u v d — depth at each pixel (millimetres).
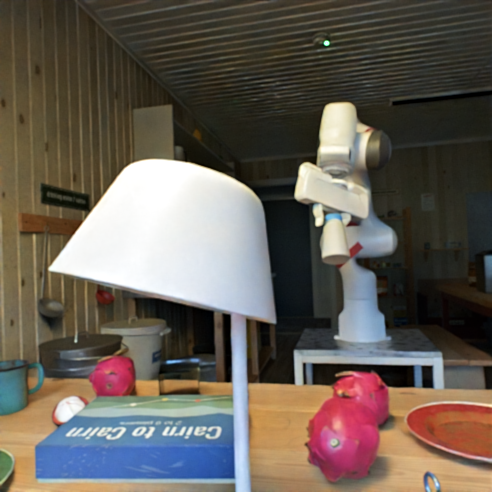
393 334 1444
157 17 2216
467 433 622
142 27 2305
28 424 736
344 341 1361
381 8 2214
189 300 269
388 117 4015
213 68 2836
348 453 482
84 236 303
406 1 2161
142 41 2456
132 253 277
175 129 2646
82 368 1467
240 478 389
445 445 559
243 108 3628
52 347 1489
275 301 6825
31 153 1659
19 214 1562
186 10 2164
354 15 2275
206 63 2759
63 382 990
